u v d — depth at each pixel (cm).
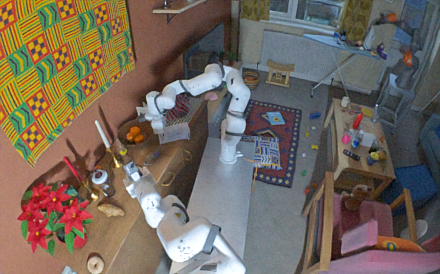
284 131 261.2
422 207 176.9
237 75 107.0
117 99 131.2
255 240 169.2
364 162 171.8
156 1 138.7
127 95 140.3
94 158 121.2
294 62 332.3
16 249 65.4
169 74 189.2
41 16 57.7
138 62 142.2
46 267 84.9
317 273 107.9
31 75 62.5
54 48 69.6
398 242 86.1
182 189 158.5
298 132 259.8
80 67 87.2
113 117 131.5
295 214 185.5
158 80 174.1
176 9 135.2
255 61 363.7
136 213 101.7
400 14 239.6
